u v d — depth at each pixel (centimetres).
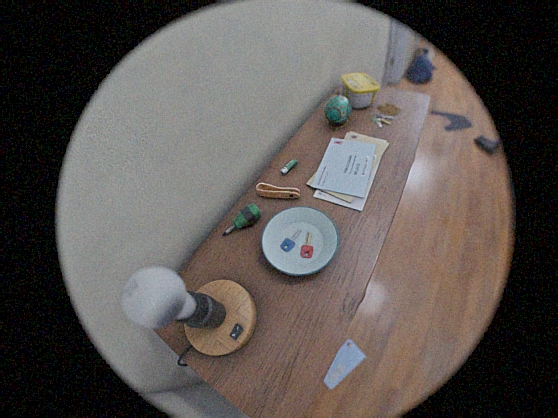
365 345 91.1
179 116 28.5
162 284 16.5
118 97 20.3
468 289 95.6
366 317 97.9
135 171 26.1
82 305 24.3
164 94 25.1
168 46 22.2
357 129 53.8
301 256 35.7
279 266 33.6
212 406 57.9
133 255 30.4
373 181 43.4
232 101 35.8
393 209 38.9
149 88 23.0
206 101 31.2
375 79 121.1
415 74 212.7
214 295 30.9
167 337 31.6
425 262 107.7
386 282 105.6
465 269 101.4
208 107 32.1
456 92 200.2
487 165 137.5
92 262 24.7
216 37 27.2
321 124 57.1
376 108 58.4
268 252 35.4
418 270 106.1
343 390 82.2
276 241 38.0
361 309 100.4
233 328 28.0
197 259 39.0
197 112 30.7
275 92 45.0
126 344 34.2
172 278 17.7
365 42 81.0
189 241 40.5
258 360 28.4
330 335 29.0
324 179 44.5
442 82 214.9
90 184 21.5
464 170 137.9
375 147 47.9
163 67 23.2
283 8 34.7
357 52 77.5
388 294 102.1
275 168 49.8
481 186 128.2
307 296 32.5
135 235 29.6
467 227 114.2
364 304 101.4
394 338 90.6
